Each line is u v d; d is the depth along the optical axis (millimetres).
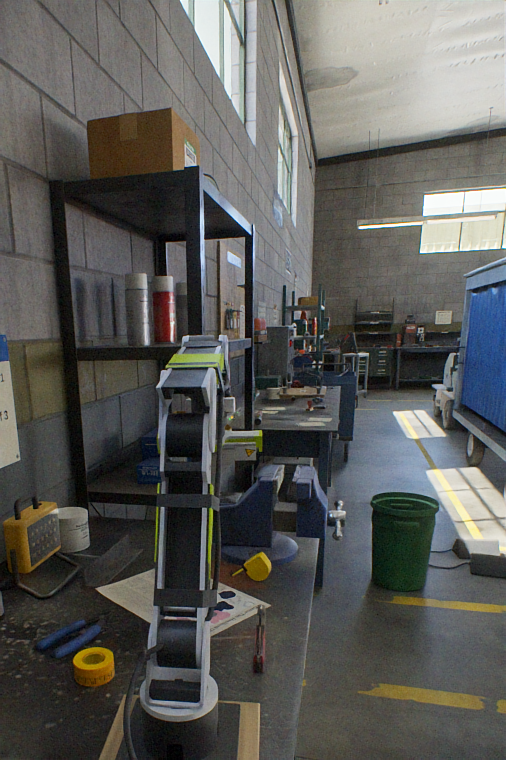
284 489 4323
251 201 4447
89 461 1774
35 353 1432
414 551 2968
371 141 11027
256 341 4433
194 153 1586
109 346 1645
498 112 10016
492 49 7556
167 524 715
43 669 896
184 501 695
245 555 1266
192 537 718
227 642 958
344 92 8540
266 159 5114
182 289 1935
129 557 1319
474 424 5017
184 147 1503
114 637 984
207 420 694
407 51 7425
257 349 5142
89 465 1776
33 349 1422
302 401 3969
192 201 1373
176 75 2441
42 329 1460
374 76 8041
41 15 1385
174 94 2440
